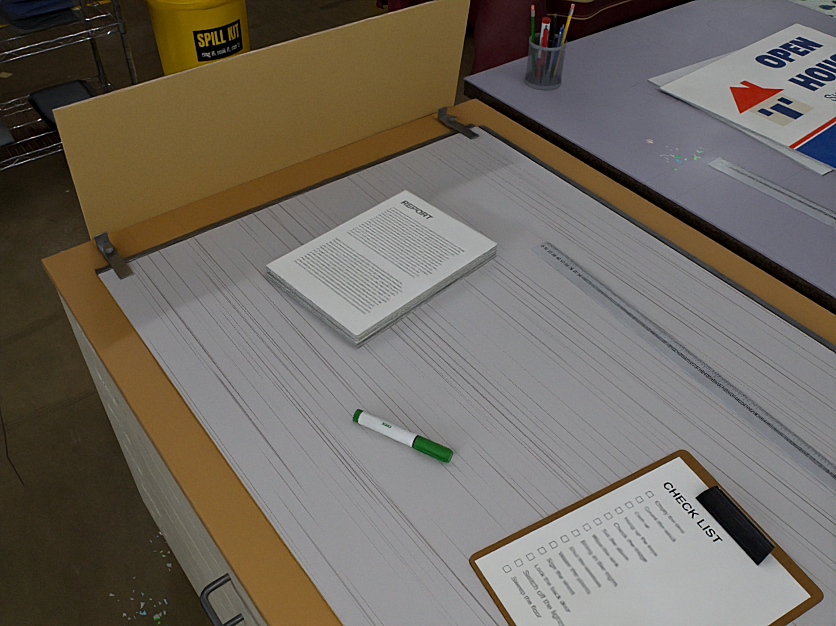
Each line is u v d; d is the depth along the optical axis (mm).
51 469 1988
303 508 880
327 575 819
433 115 1571
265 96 1281
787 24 1969
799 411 995
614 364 1054
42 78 3635
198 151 1271
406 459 933
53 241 2700
